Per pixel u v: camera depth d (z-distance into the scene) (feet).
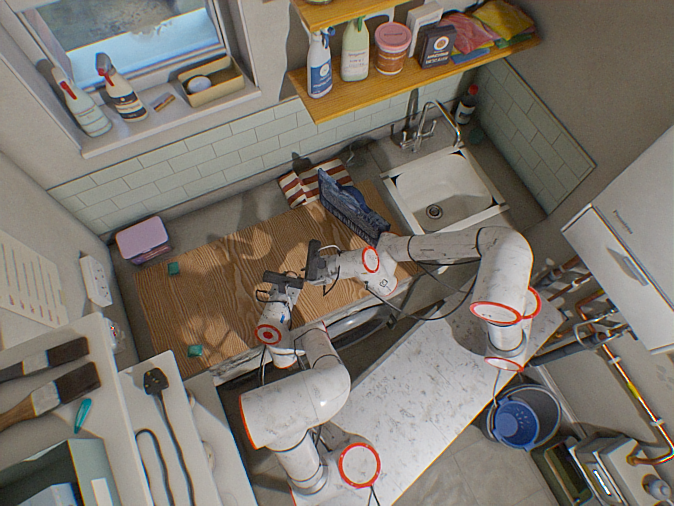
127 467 1.846
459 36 4.126
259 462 6.877
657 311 3.208
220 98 4.078
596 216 3.419
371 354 7.559
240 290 4.925
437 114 5.865
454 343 4.849
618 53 3.600
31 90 3.173
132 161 4.224
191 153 4.495
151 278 4.991
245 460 6.889
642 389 4.939
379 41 3.761
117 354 4.131
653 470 5.138
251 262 5.063
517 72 4.817
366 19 3.992
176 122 3.991
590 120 4.159
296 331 4.178
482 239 3.440
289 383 2.854
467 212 5.933
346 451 3.779
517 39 4.210
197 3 10.490
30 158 3.684
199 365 4.589
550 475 6.465
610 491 5.362
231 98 4.076
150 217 5.075
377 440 4.450
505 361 4.140
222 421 3.882
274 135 4.827
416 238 3.978
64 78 3.251
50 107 3.435
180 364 4.594
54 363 1.987
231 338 4.704
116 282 4.965
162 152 4.299
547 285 5.557
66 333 2.086
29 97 3.210
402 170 5.571
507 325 3.375
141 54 4.196
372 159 5.650
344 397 2.910
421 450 4.407
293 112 4.636
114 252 5.140
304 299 4.877
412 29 3.877
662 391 4.652
